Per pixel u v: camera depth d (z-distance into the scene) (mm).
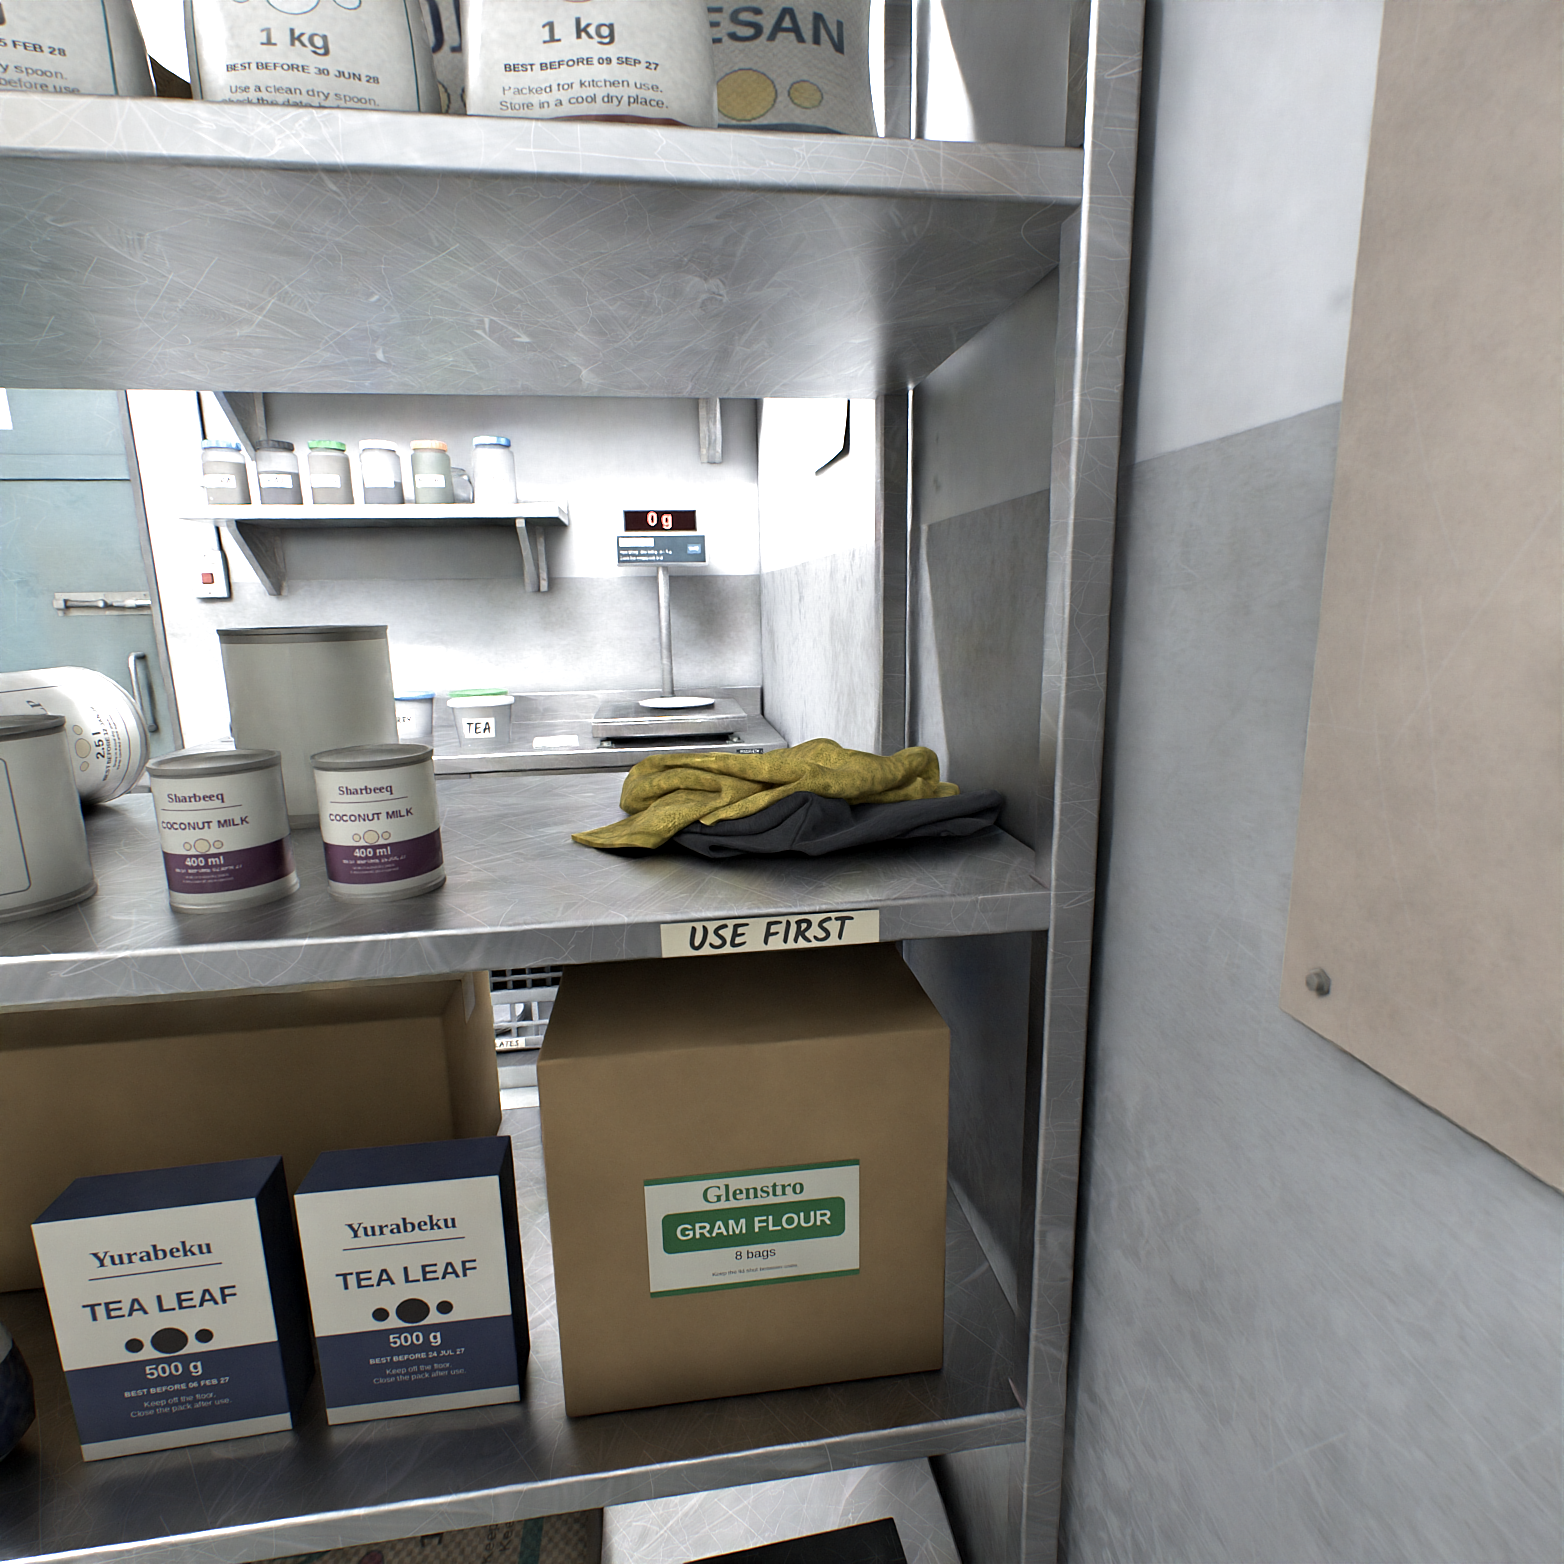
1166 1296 539
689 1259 654
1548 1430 301
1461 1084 313
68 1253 609
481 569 2408
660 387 900
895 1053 642
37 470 2272
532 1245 853
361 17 497
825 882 606
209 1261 628
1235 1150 465
